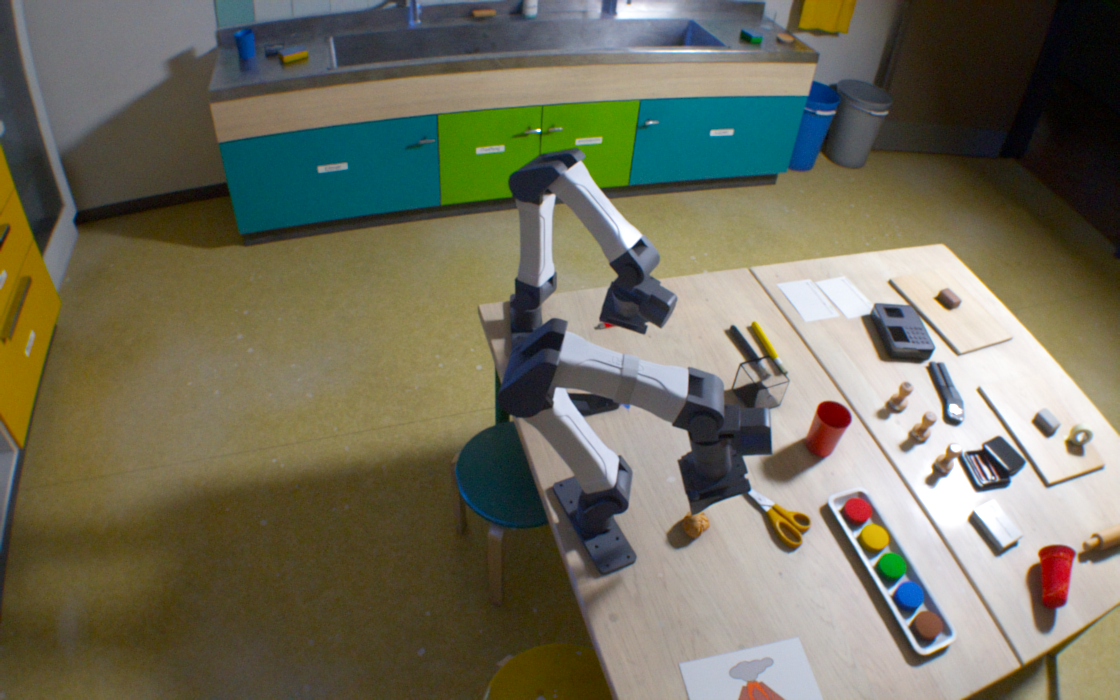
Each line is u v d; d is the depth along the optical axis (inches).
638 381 38.11
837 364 63.03
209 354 89.87
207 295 98.14
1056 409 60.58
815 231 122.25
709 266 111.84
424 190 108.23
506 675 50.73
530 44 111.24
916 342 64.07
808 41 131.25
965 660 43.06
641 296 53.30
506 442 66.45
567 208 120.27
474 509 61.19
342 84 92.11
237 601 66.21
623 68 103.90
